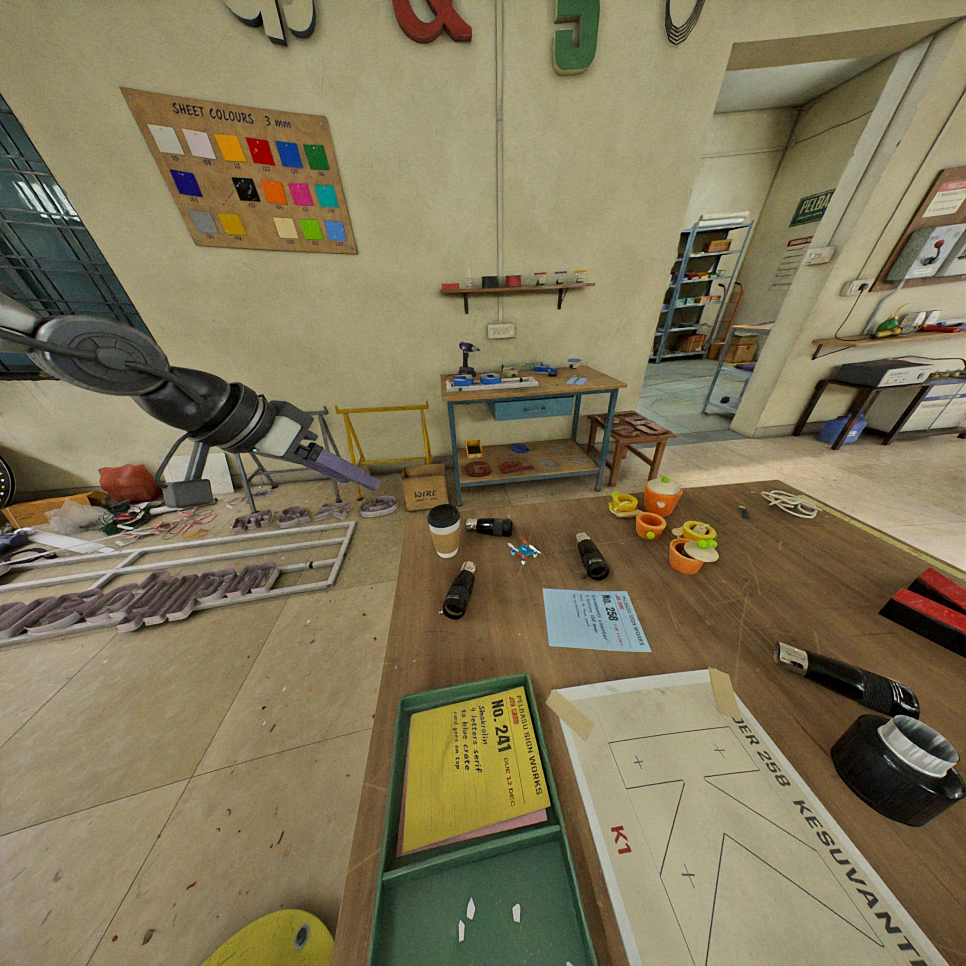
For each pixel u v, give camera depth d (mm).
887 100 2180
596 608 559
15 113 1612
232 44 1577
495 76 1710
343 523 2019
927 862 351
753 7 1770
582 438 2747
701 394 4193
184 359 2075
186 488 302
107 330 252
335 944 309
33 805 1058
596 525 751
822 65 4117
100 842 978
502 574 628
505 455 2419
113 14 1524
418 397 2369
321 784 1016
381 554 1801
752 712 438
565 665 481
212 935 839
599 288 2205
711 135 4917
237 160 1709
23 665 1411
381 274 1990
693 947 302
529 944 302
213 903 872
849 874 337
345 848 915
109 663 1382
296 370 2176
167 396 283
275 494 2389
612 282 2201
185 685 1282
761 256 5458
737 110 4822
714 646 507
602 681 463
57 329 238
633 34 1731
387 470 2610
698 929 308
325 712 1164
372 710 1159
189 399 293
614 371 2499
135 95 1604
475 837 346
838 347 2691
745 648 506
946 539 1865
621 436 2166
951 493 2217
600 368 2471
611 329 2345
